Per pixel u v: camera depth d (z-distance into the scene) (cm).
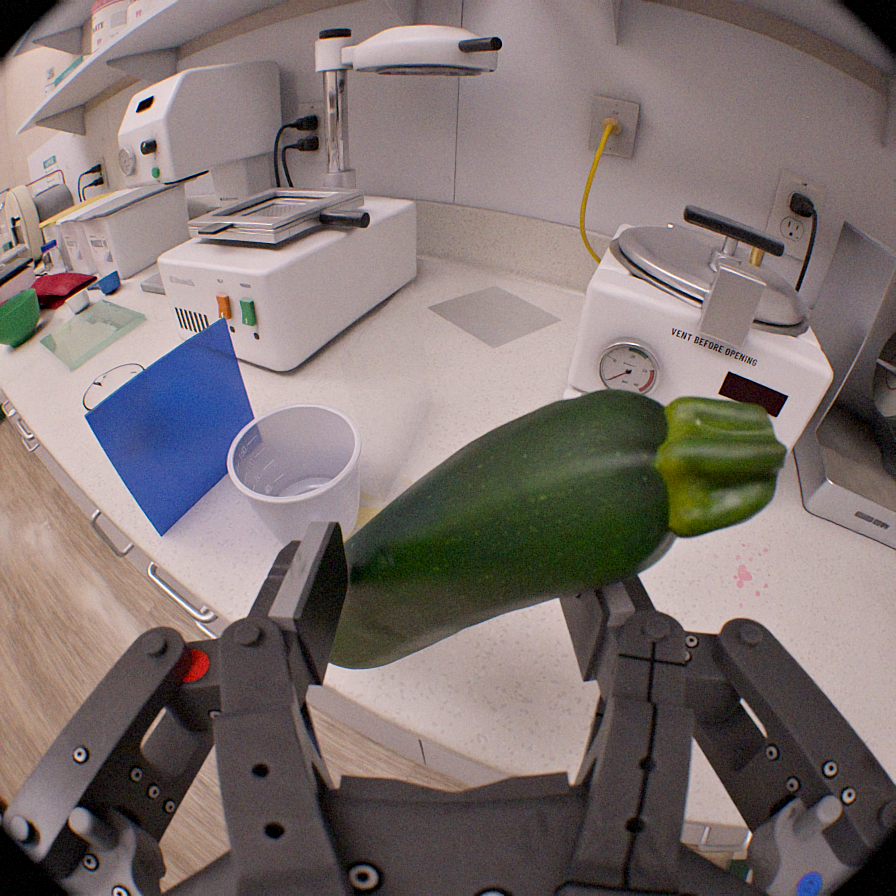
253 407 41.2
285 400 42.1
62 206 86.4
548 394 44.1
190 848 61.0
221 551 29.4
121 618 105.5
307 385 43.9
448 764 56.5
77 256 72.9
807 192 36.6
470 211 61.2
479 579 7.7
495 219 60.5
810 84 26.9
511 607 8.1
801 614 25.8
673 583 28.8
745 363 27.4
